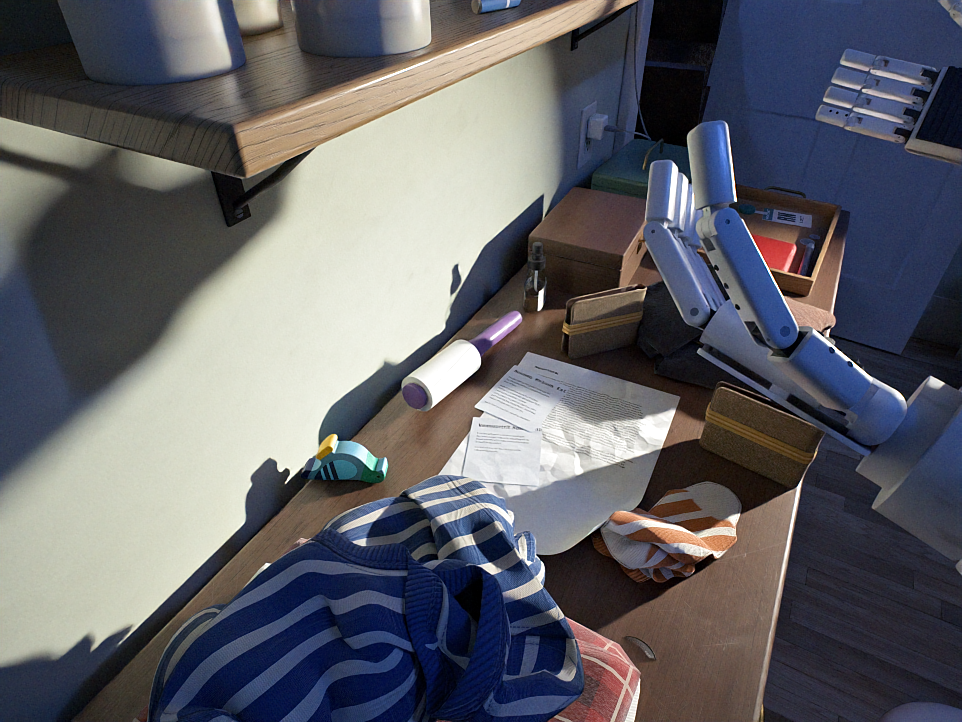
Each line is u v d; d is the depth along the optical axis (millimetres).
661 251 291
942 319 2212
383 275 714
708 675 495
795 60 1890
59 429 421
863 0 1724
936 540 242
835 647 1371
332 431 719
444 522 435
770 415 618
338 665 323
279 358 599
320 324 639
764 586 557
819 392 223
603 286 913
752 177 2147
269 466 635
